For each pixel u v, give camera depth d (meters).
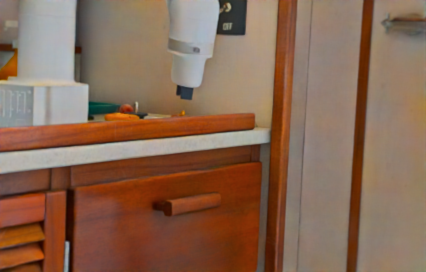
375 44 2.268
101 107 1.687
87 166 1.225
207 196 1.377
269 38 1.561
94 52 1.808
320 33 2.358
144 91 1.736
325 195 2.376
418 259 2.233
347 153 2.331
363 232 2.317
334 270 2.373
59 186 1.185
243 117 1.490
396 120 2.246
